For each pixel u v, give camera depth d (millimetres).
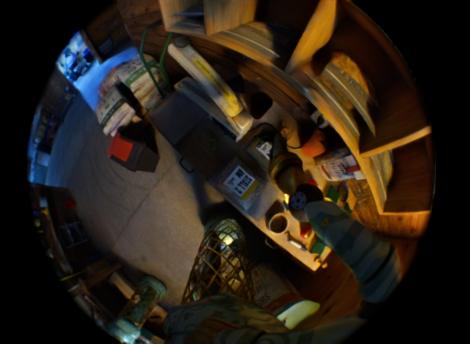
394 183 146
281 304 473
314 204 129
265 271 904
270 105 467
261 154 468
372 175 168
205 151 500
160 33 512
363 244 61
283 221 474
